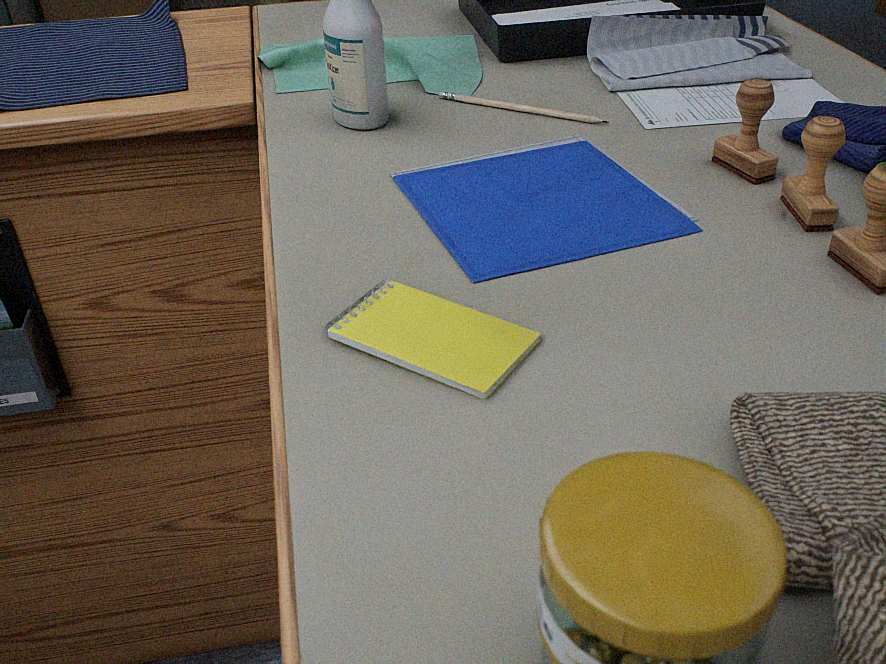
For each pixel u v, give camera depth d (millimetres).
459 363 552
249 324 1159
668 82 943
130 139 994
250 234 1087
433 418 520
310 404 534
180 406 1212
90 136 954
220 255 1095
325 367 564
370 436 509
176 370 1178
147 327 1133
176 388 1194
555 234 692
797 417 472
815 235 681
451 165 804
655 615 283
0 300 1019
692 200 736
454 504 463
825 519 405
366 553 438
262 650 1510
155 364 1167
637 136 849
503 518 454
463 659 387
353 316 594
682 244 677
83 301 1096
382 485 476
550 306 613
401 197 759
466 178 780
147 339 1143
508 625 401
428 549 439
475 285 639
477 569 427
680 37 1052
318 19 1214
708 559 300
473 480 477
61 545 1314
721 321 591
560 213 720
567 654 314
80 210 1029
